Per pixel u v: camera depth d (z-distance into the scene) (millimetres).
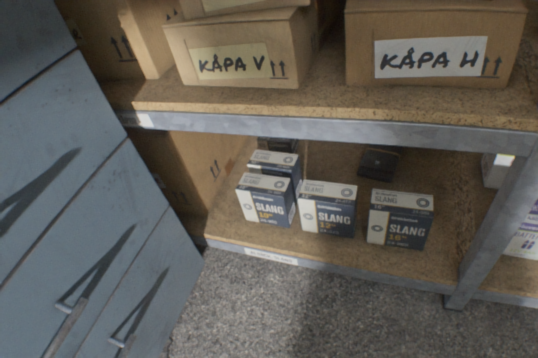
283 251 698
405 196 596
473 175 739
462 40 331
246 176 717
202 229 778
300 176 777
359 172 784
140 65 538
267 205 695
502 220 420
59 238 387
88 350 442
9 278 328
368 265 632
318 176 834
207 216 806
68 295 405
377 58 379
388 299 690
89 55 561
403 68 377
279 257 717
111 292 481
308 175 843
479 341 586
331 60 478
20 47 312
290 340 668
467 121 340
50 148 364
